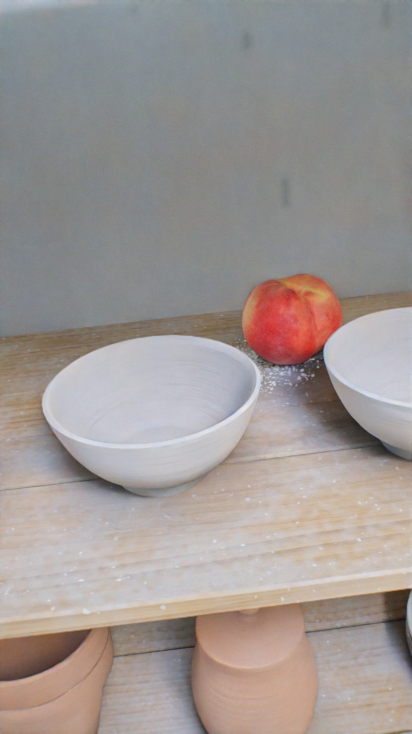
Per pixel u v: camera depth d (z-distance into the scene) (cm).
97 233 87.8
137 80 79.9
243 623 69.3
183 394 60.4
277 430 60.4
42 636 79.5
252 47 79.2
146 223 87.7
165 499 53.8
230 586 45.7
